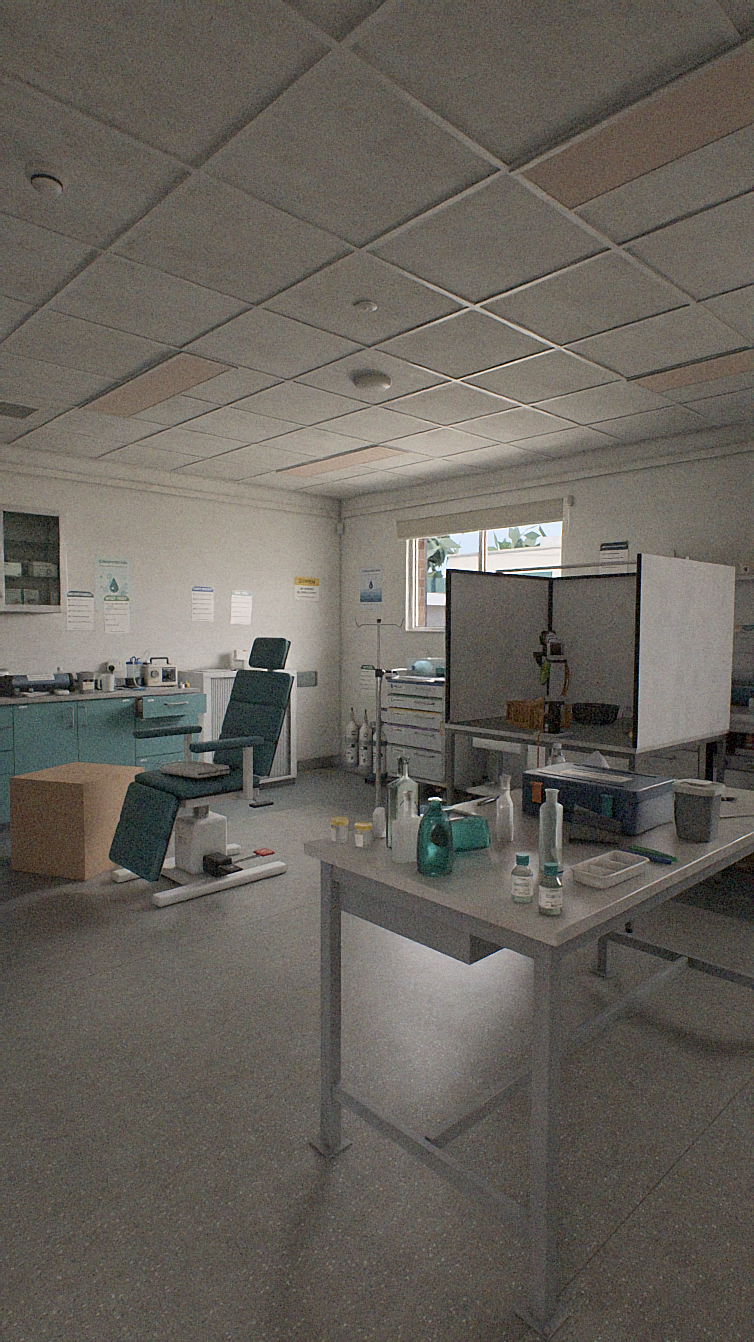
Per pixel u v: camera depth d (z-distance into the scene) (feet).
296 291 8.967
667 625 10.866
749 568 13.683
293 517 22.050
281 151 6.340
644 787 6.448
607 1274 5.025
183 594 19.655
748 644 14.531
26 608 15.934
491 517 18.689
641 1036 7.955
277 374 11.893
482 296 9.080
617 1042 7.837
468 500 19.530
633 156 6.322
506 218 7.357
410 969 9.489
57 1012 8.400
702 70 5.344
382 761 20.813
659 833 6.455
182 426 14.988
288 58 5.309
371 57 5.299
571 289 8.883
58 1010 8.443
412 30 5.060
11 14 4.945
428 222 7.434
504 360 11.235
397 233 7.605
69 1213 5.527
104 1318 4.692
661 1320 4.695
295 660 22.344
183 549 19.596
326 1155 6.115
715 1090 7.032
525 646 14.697
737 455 14.547
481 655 13.776
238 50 5.238
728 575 12.274
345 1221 5.460
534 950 4.593
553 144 6.205
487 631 13.875
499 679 14.190
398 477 19.932
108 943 10.235
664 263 8.249
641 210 7.210
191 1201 5.644
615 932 9.259
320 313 9.589
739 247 7.900
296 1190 5.758
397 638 21.667
